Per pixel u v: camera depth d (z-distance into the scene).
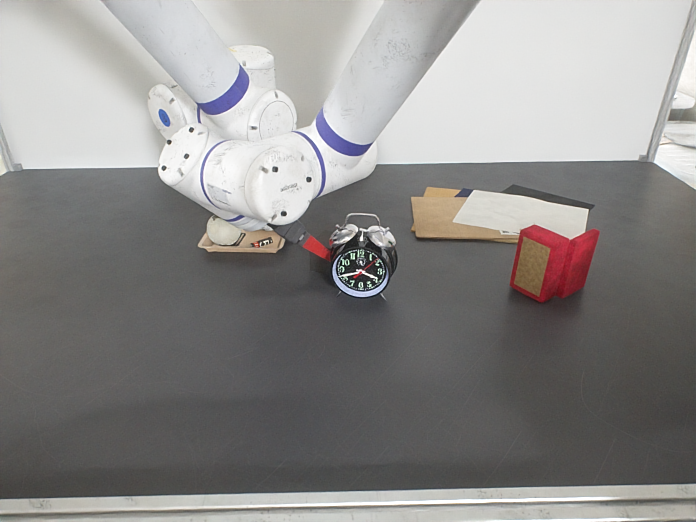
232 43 1.354
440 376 0.757
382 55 0.580
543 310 0.895
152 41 0.634
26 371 0.773
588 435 0.662
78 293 0.952
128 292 0.954
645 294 0.935
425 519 0.522
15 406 0.713
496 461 0.629
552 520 0.520
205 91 0.706
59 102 1.424
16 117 1.442
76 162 1.512
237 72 0.721
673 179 1.408
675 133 1.888
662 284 0.962
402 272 1.006
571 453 0.638
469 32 1.352
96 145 1.488
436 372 0.764
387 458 0.634
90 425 0.683
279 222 0.656
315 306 0.911
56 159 1.507
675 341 0.821
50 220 1.219
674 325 0.856
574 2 1.320
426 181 1.411
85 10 1.308
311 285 0.969
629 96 1.445
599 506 0.540
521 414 0.693
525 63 1.394
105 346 0.821
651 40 1.371
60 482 0.609
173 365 0.782
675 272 0.998
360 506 0.540
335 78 1.405
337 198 1.316
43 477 0.615
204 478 0.612
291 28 1.339
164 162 0.735
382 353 0.802
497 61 1.390
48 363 0.788
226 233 1.067
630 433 0.664
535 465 0.624
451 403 0.711
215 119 0.758
